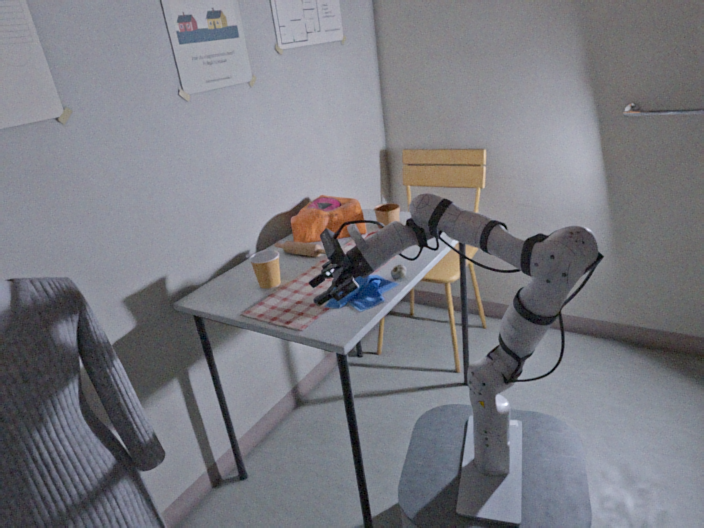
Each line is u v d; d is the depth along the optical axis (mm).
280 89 1836
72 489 959
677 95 1800
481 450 1308
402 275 1464
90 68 1260
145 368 1507
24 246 1185
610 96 1912
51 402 904
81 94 1250
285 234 1963
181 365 1619
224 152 1654
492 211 2354
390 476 1758
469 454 1401
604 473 1658
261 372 1949
